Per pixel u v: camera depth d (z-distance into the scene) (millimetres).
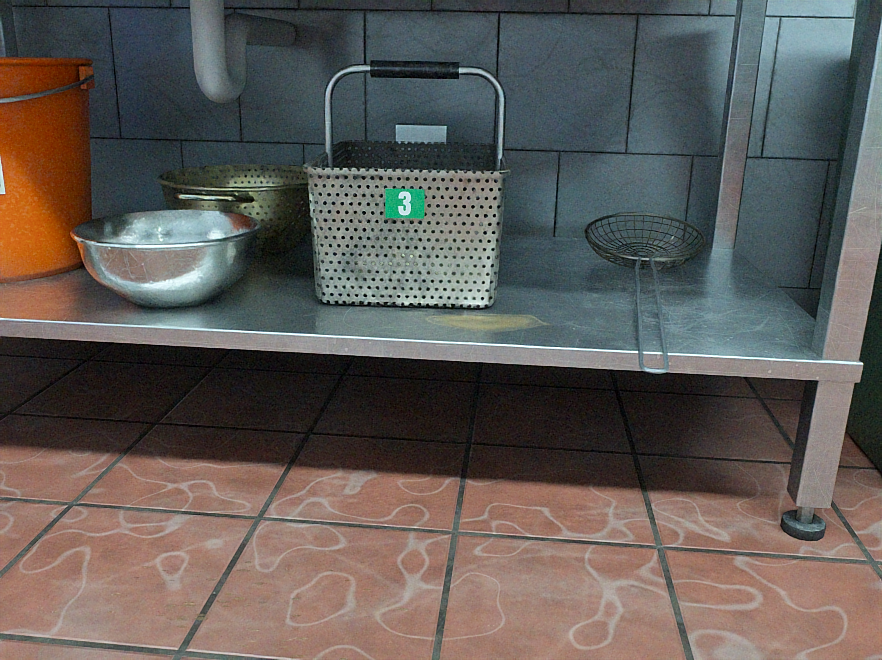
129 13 1266
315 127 1291
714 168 1248
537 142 1263
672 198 1269
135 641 645
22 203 920
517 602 702
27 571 730
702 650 648
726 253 1165
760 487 903
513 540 794
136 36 1276
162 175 1109
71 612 677
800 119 1213
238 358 1258
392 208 834
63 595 698
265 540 785
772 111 1214
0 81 865
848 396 754
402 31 1233
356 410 1080
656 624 678
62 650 634
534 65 1228
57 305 862
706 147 1240
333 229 846
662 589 724
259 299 898
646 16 1191
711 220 1205
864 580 741
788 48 1185
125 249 787
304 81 1271
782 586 731
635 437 1018
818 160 1230
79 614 675
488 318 848
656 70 1213
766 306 910
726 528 821
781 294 960
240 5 1245
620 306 899
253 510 837
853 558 774
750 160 1239
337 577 731
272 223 1047
